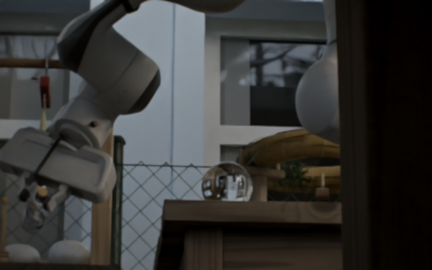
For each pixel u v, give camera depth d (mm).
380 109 429
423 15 441
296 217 1693
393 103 430
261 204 1695
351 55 457
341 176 472
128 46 1847
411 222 417
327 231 1734
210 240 1708
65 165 1840
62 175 1827
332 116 1392
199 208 1685
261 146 1940
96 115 1880
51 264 1642
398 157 424
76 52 1814
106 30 1818
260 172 1963
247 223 1696
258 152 1910
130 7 1787
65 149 1858
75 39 1810
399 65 434
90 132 1870
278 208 1695
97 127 1876
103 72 1828
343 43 474
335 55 1434
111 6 1792
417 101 431
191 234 1708
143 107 1876
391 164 423
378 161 423
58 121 1887
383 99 430
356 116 444
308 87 1411
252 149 1960
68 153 1857
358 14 444
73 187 1818
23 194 1822
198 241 1706
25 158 1856
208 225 1710
